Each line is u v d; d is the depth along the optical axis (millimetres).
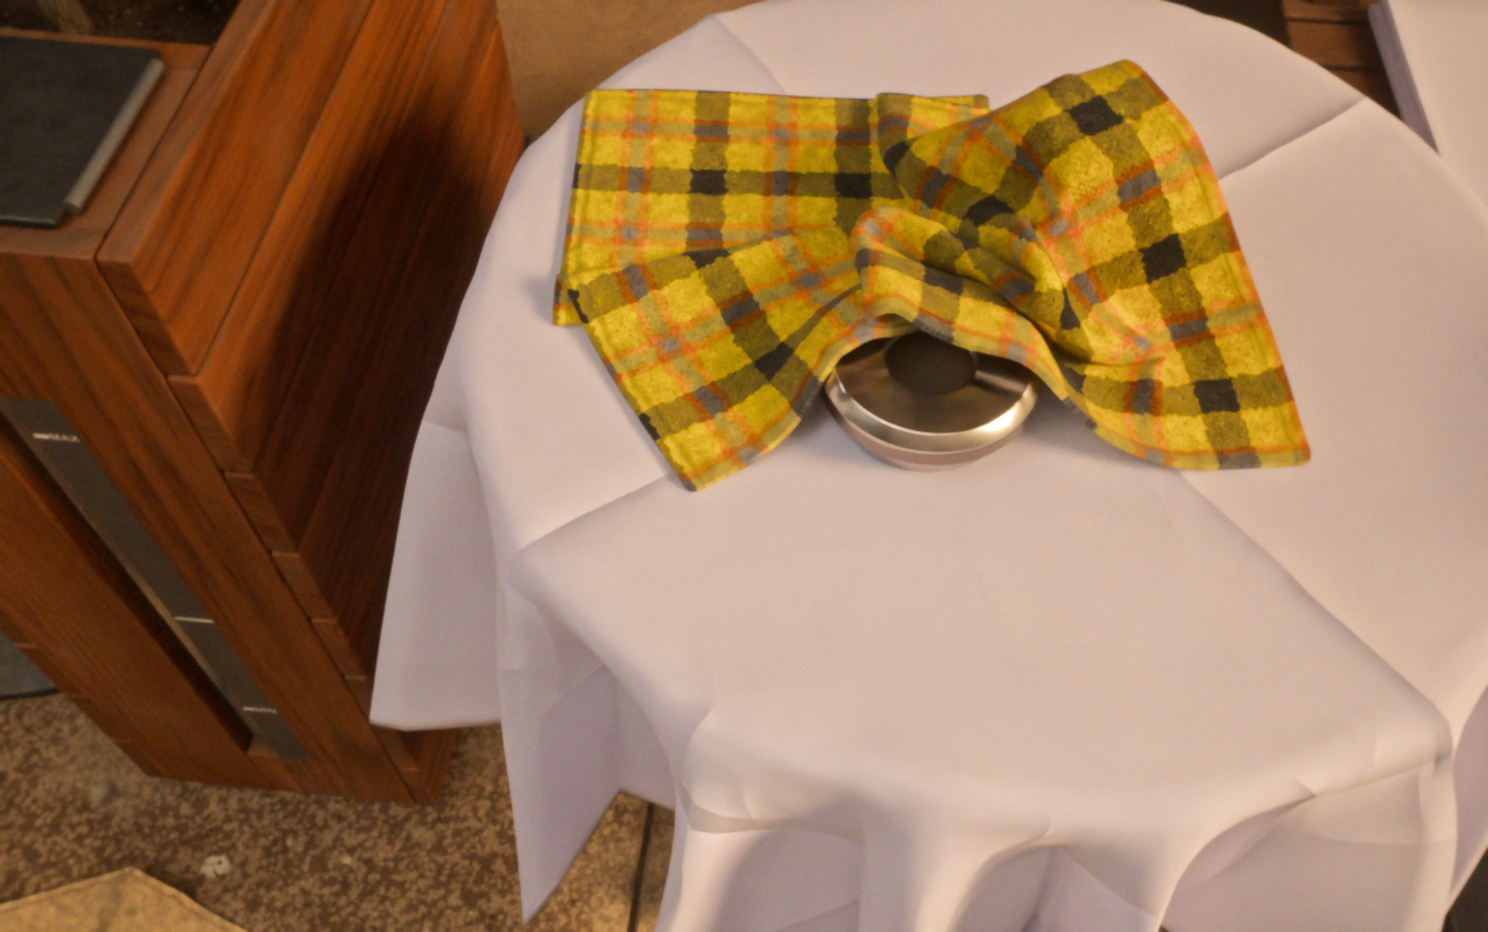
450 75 1131
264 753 1230
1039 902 789
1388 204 779
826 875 719
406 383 1086
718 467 663
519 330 717
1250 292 698
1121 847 573
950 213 729
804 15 883
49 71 742
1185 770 570
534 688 701
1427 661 602
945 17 883
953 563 635
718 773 590
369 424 1012
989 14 885
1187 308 708
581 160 792
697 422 681
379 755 1198
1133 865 580
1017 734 578
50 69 743
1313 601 624
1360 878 672
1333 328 726
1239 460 665
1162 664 603
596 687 750
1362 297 739
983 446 638
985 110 816
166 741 1224
